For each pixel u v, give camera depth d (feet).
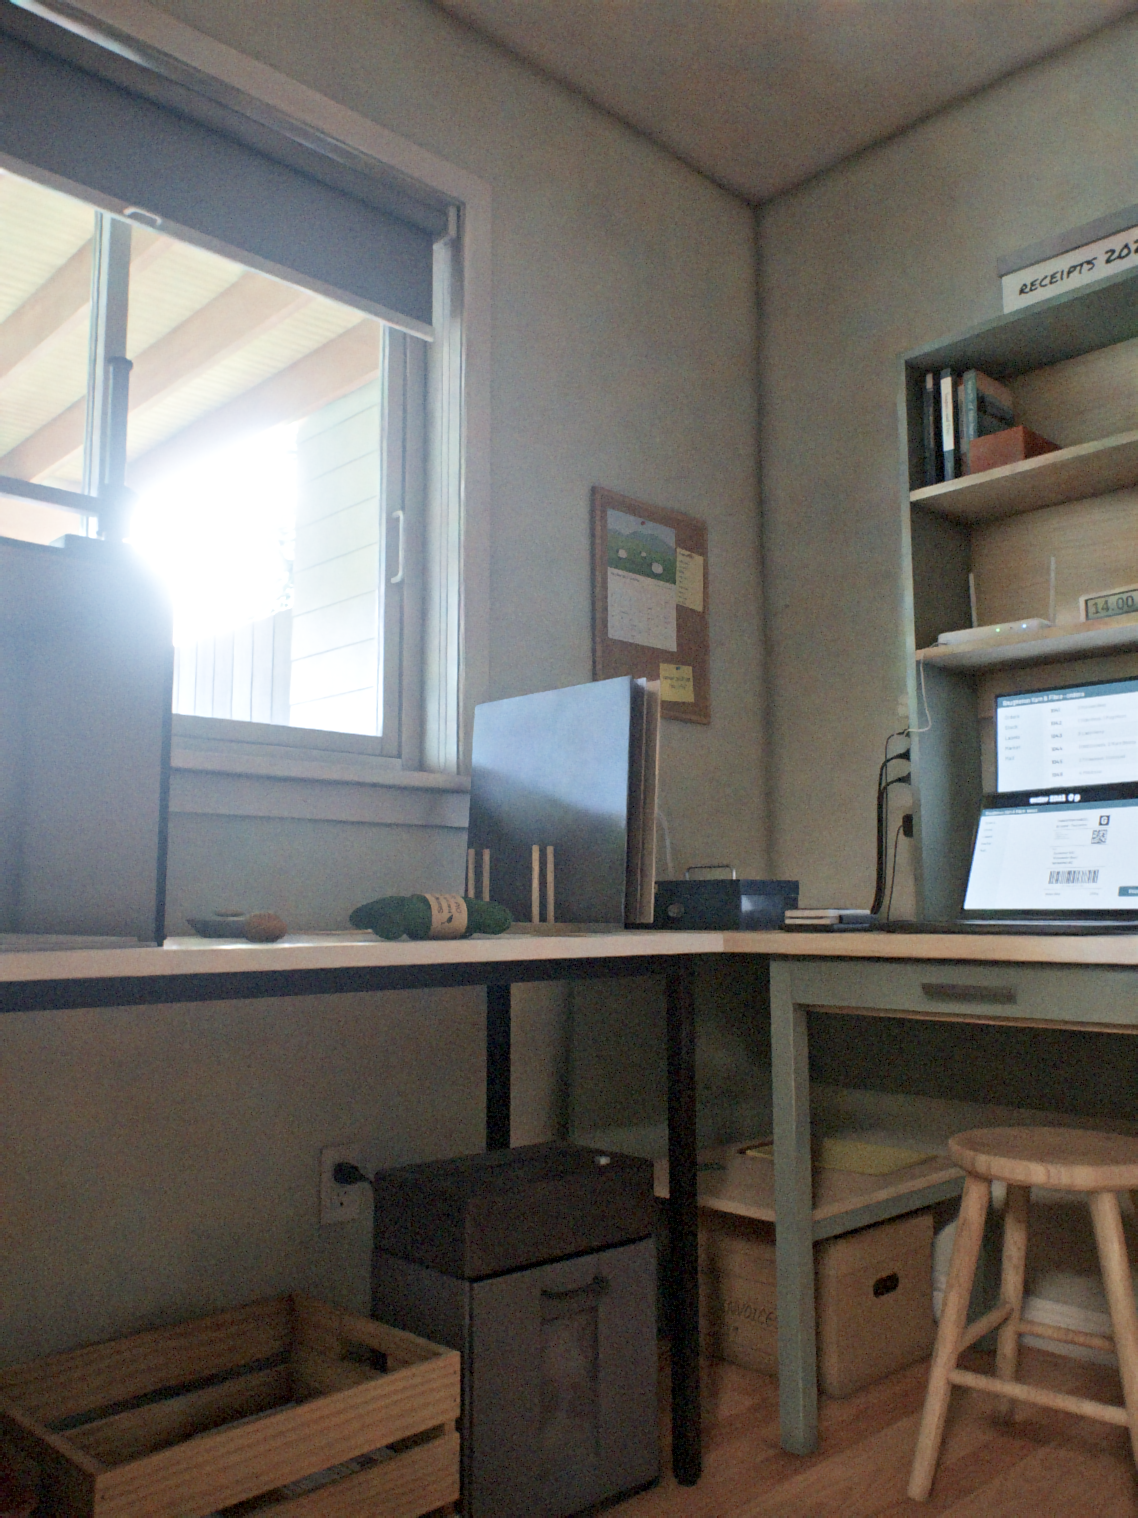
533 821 6.221
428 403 7.399
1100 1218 5.121
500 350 7.442
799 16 7.431
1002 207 7.923
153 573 4.111
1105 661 7.110
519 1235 5.033
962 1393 6.461
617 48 7.702
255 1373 5.286
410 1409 4.529
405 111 7.089
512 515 7.389
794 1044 5.953
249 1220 5.806
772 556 9.053
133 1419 4.879
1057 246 6.801
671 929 6.803
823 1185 6.680
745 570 8.945
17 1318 5.057
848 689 8.477
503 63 7.680
